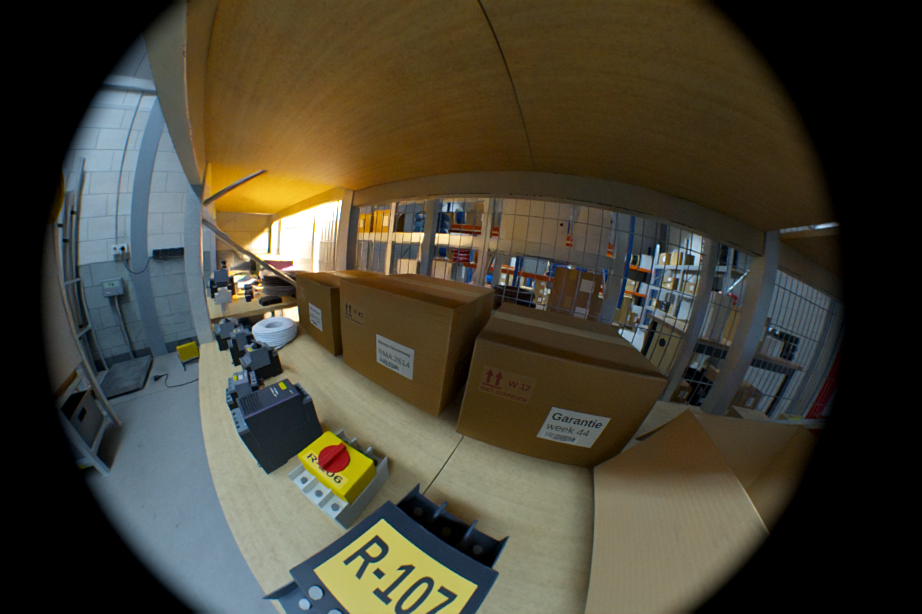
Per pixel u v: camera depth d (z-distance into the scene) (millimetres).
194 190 255
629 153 223
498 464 260
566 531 122
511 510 173
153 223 508
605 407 206
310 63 116
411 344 364
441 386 347
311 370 441
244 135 226
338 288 503
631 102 115
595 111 168
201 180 252
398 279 537
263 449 157
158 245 602
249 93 123
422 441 304
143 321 516
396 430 321
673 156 157
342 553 53
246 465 148
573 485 196
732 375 172
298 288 629
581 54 85
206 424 165
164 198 541
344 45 103
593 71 101
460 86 195
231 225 1256
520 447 276
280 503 123
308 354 508
